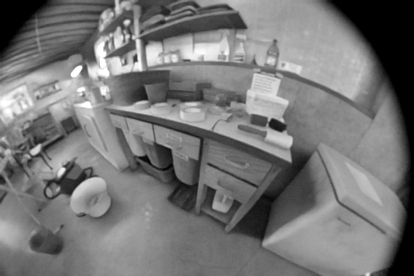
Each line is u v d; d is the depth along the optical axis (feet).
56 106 7.227
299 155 2.531
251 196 1.830
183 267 2.551
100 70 5.703
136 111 2.183
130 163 4.684
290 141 1.114
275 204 3.286
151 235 3.128
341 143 1.596
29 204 3.209
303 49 1.260
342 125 1.413
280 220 2.465
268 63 1.822
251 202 1.901
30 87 4.379
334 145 1.748
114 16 2.057
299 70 1.486
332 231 1.148
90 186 3.685
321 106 1.574
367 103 0.847
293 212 2.044
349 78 0.920
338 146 1.681
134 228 3.241
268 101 1.739
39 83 4.938
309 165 2.072
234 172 1.688
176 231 3.246
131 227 3.256
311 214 1.427
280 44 1.498
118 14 1.846
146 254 2.739
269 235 2.621
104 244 2.785
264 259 2.554
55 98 6.990
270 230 2.725
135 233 3.134
